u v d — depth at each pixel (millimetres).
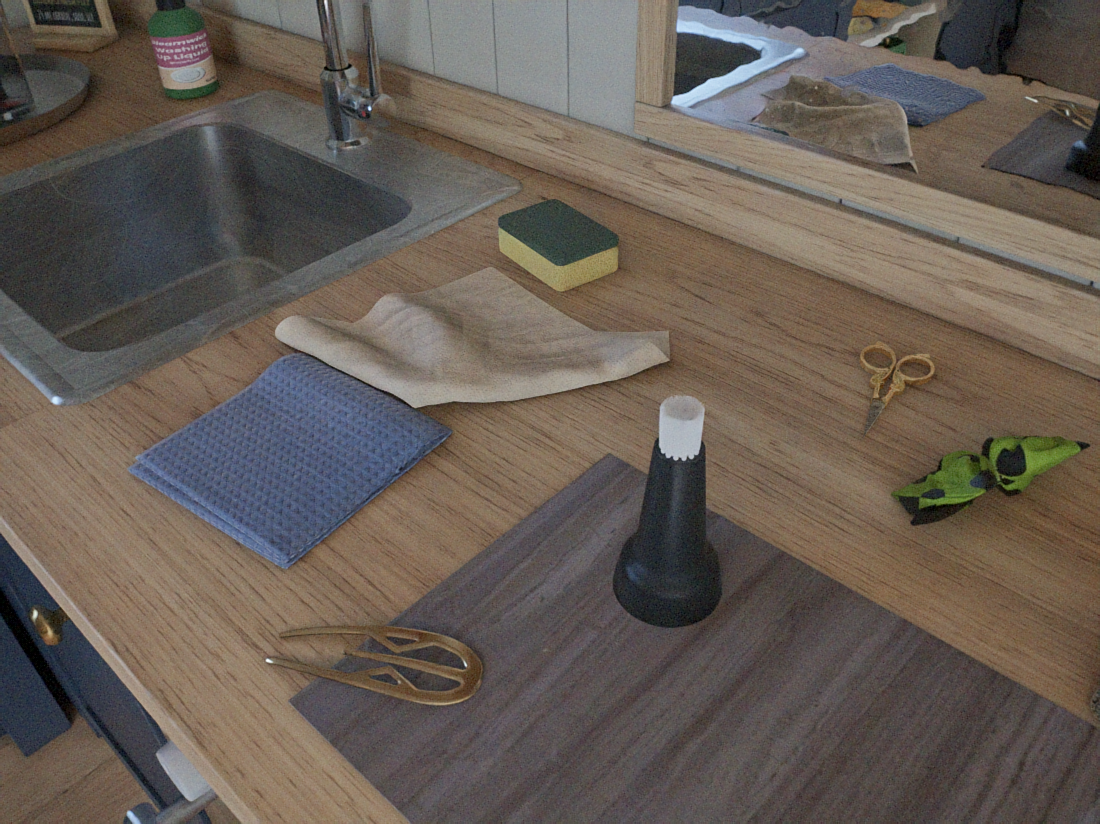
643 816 394
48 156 995
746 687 444
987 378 639
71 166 966
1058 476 559
